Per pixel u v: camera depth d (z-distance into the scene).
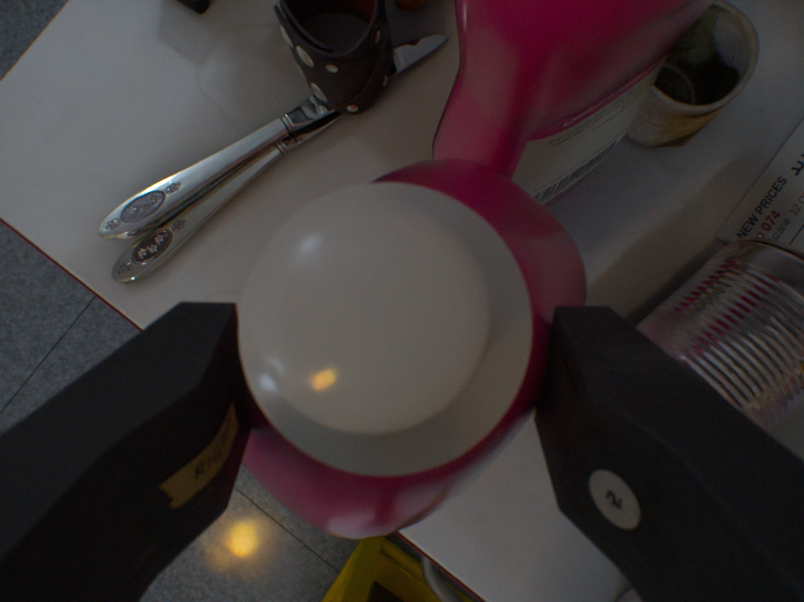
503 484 0.310
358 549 0.975
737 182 0.325
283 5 0.285
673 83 0.326
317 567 1.174
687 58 0.323
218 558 1.183
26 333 1.249
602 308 0.091
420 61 0.339
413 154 0.333
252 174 0.327
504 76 0.158
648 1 0.124
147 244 0.325
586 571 0.304
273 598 1.170
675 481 0.067
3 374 1.241
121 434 0.066
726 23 0.286
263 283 0.053
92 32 0.348
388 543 1.056
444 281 0.051
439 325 0.051
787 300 0.245
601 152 0.257
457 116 0.220
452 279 0.051
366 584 0.830
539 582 0.304
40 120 0.343
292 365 0.051
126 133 0.340
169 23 0.347
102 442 0.065
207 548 1.186
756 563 0.057
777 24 0.334
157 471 0.072
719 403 0.073
